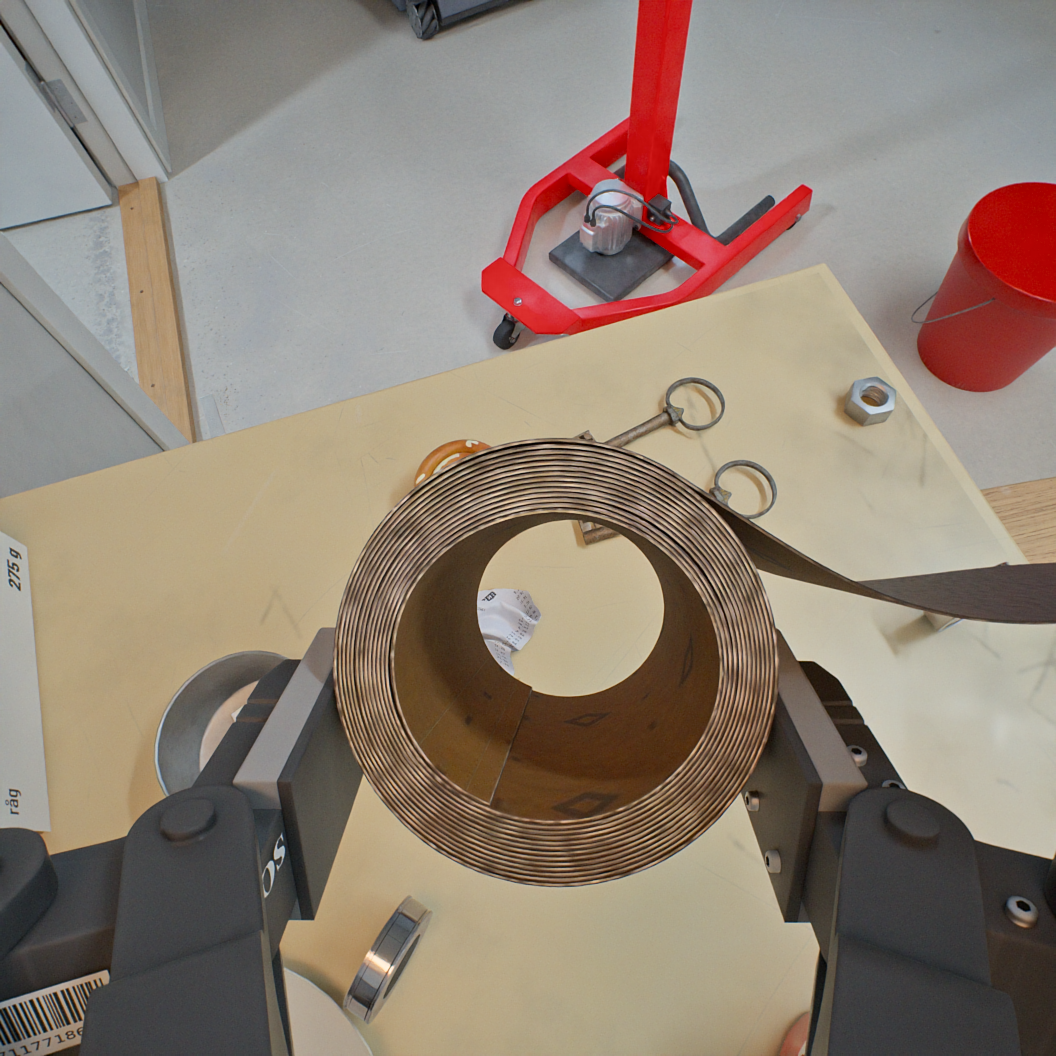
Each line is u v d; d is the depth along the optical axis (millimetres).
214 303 1571
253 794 83
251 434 540
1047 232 1206
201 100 1869
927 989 53
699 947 390
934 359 1408
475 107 1825
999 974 70
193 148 1790
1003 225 1215
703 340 565
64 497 521
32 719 443
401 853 414
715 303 580
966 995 53
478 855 96
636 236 1569
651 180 1437
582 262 1542
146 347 1510
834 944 61
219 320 1550
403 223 1658
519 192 1690
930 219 1614
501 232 1636
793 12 1955
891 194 1651
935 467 511
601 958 389
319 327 1533
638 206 1483
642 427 519
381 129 1800
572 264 1540
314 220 1670
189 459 532
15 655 449
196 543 502
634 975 385
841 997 53
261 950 56
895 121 1756
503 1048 373
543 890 404
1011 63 1836
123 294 1590
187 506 515
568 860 95
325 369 1485
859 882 68
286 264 1614
